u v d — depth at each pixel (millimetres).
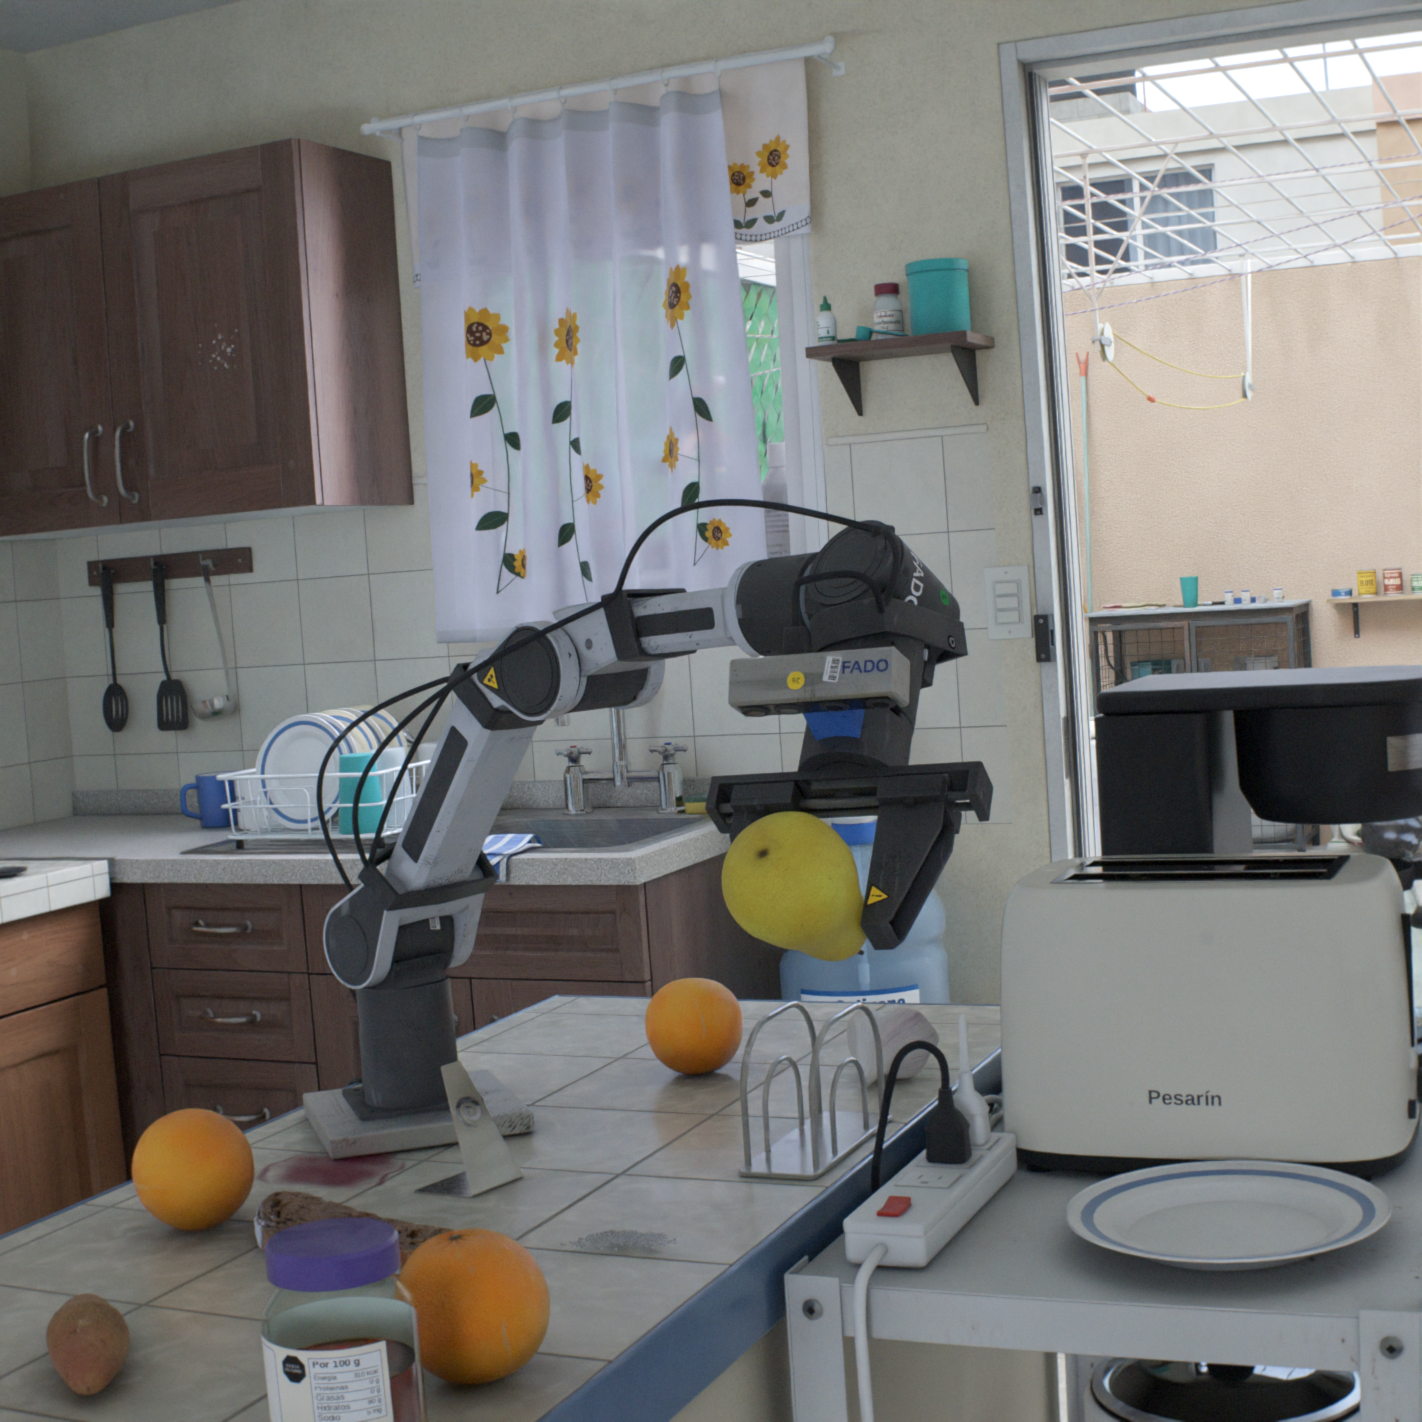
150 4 3888
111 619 4111
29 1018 3279
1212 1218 1243
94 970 3426
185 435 3676
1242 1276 1153
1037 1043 1370
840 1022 1777
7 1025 3233
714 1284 1139
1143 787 1521
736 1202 1288
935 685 3482
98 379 3744
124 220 3693
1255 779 1522
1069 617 3422
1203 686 1515
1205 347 8701
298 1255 882
